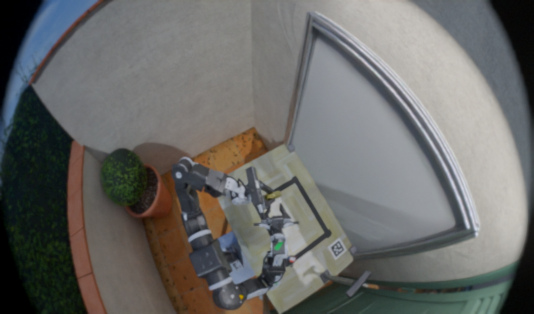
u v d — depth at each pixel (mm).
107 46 635
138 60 886
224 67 1383
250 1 979
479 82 151
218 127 1960
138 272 1187
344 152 762
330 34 472
